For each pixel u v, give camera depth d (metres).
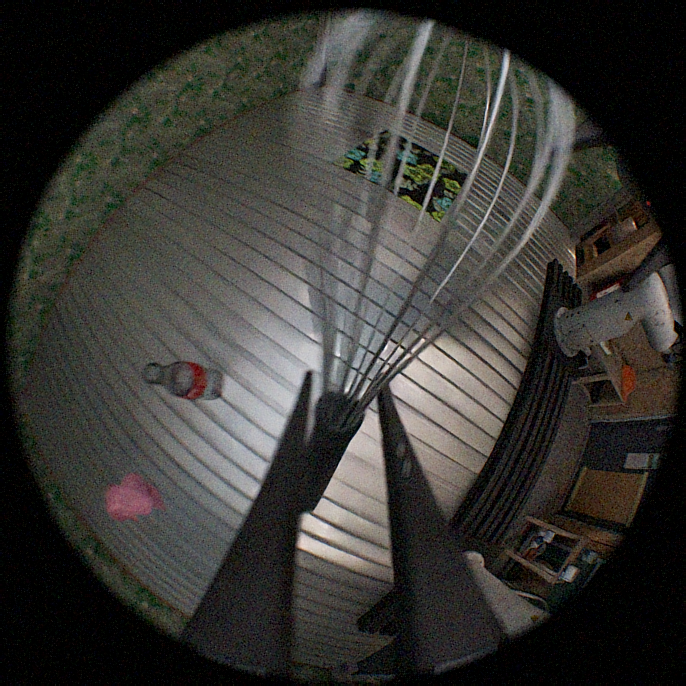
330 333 0.060
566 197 0.520
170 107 0.303
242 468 0.357
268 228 0.441
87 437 0.307
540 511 1.250
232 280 0.411
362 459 0.376
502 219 0.546
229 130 0.514
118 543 0.252
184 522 0.308
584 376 1.485
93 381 0.331
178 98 0.296
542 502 1.269
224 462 0.347
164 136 0.374
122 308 0.371
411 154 0.547
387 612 0.271
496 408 0.421
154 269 0.397
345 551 0.339
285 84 0.535
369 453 0.379
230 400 0.381
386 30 0.282
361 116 0.581
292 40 0.327
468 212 0.520
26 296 0.209
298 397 0.084
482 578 0.227
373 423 0.390
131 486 0.300
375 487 0.368
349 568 0.337
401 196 0.497
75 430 0.295
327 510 0.351
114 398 0.334
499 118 0.449
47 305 0.305
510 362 0.449
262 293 0.413
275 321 0.405
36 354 0.295
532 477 0.359
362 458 0.376
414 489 0.055
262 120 0.533
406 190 0.504
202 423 0.356
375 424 0.390
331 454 0.100
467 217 0.516
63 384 0.309
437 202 0.509
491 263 0.492
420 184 0.517
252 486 0.345
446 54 0.307
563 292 0.478
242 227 0.436
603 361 1.057
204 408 0.372
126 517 0.277
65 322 0.337
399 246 0.465
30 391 0.266
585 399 1.510
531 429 0.385
